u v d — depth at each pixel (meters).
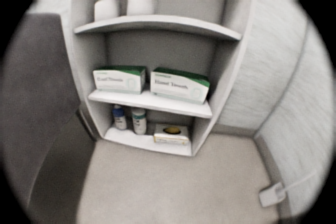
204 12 0.301
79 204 0.270
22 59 0.075
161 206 0.356
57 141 0.492
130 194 0.382
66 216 0.194
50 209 0.173
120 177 0.439
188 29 0.282
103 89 0.438
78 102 0.378
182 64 0.480
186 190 0.426
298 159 0.257
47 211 0.153
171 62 0.481
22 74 0.088
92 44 0.337
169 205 0.363
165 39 0.410
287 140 0.377
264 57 0.360
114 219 0.272
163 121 0.744
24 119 0.110
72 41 0.231
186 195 0.405
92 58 0.371
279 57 0.324
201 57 0.442
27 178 0.083
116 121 0.608
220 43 0.345
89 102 0.426
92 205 0.291
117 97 0.416
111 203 0.327
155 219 0.305
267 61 0.367
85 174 0.399
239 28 0.199
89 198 0.312
